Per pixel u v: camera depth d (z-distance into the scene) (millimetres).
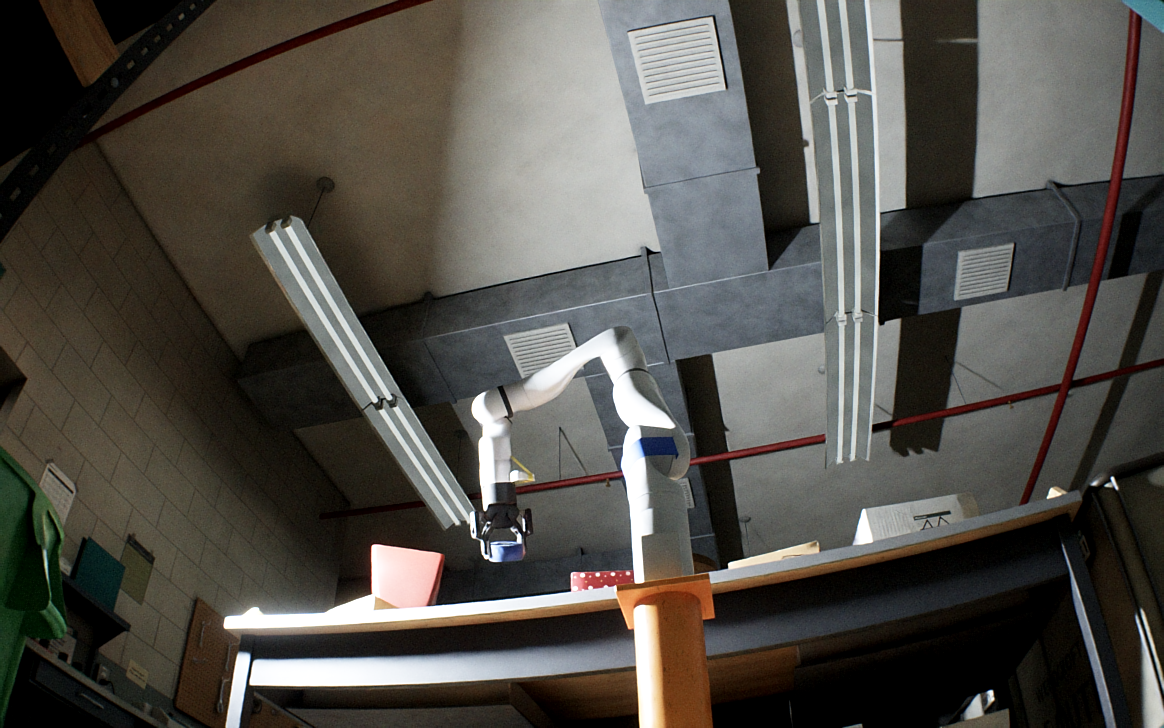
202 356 4204
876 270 3374
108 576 2893
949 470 5624
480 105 3418
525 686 1801
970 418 5153
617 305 3860
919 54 3167
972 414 5120
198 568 3771
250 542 4336
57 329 2997
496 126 3504
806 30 2549
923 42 3117
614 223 3931
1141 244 3489
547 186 3760
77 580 2691
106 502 3157
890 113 3418
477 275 4166
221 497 4141
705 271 3705
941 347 4612
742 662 1723
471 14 3078
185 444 3897
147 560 3364
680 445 1310
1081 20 2898
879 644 1468
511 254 4067
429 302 4198
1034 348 4626
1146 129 3308
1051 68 3130
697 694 996
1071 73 3132
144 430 3559
